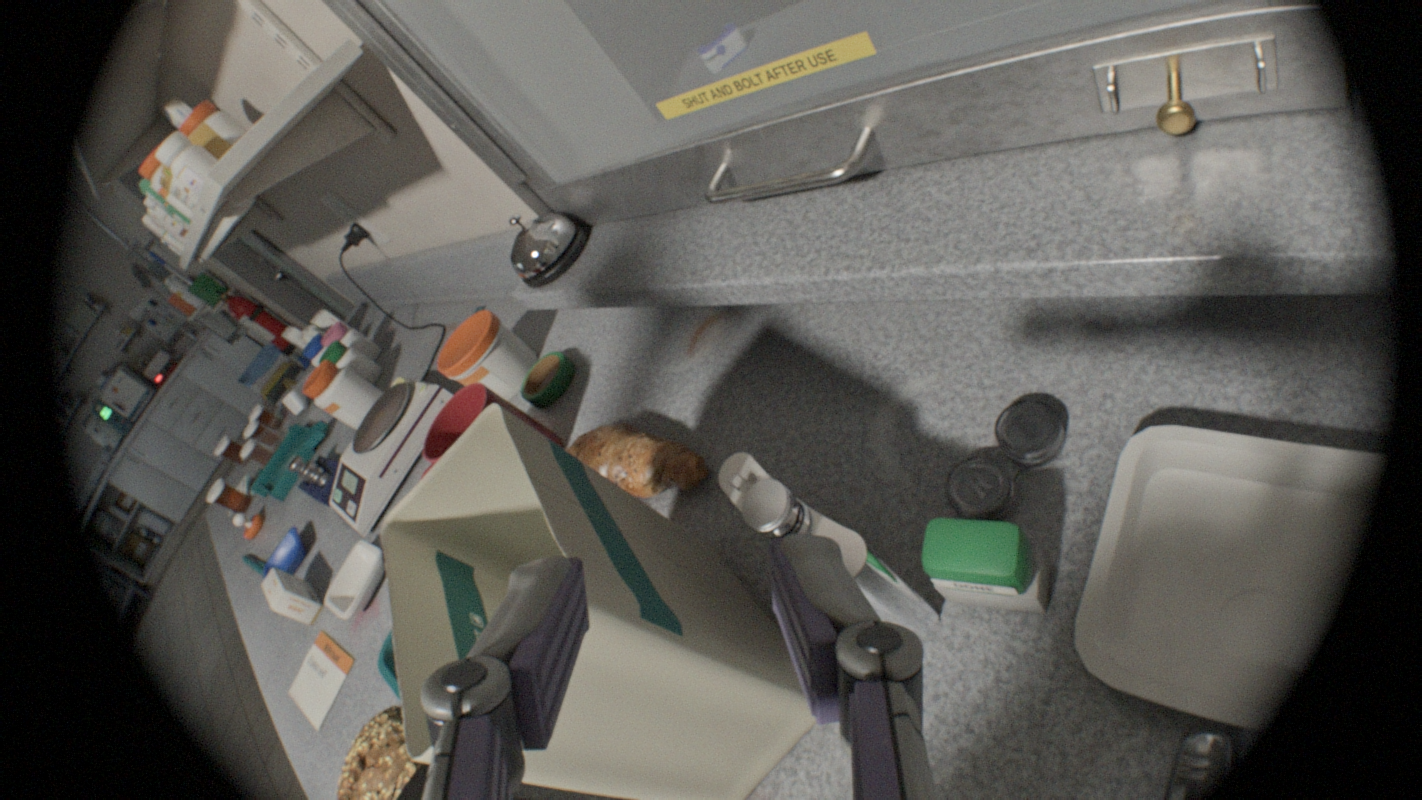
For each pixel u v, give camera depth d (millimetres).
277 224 1251
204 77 762
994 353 364
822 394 421
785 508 247
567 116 592
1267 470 226
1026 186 300
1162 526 252
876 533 335
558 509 221
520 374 672
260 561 826
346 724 483
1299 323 265
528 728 79
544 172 557
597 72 618
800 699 266
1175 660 217
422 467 699
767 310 515
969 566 238
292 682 574
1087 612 229
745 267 398
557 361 652
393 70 496
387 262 1063
